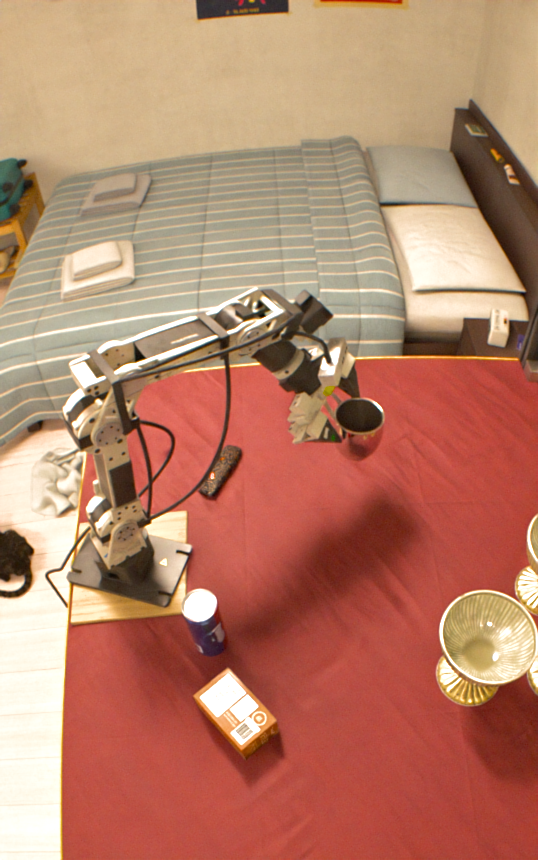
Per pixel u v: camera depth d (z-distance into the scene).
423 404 1.358
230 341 0.849
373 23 1.901
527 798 1.075
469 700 1.121
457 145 2.469
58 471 2.291
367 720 1.118
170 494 1.268
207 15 1.788
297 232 2.229
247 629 1.171
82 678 1.135
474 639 1.068
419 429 1.333
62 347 2.041
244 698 1.062
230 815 1.060
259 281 2.097
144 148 2.476
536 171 1.927
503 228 2.196
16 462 2.401
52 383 2.164
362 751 1.100
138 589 1.174
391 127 2.502
